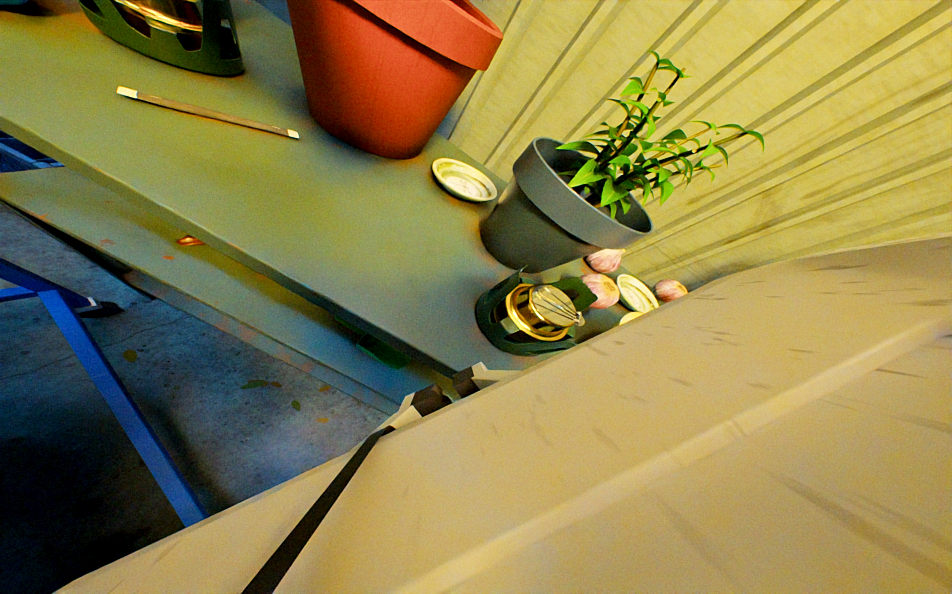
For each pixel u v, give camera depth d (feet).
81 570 1.568
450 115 1.464
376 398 2.479
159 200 0.524
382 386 1.518
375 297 0.638
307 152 0.809
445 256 0.847
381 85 0.722
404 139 0.926
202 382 2.277
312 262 0.610
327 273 0.612
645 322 0.183
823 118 0.974
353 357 1.531
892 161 0.991
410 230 0.837
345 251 0.672
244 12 1.099
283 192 0.682
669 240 1.542
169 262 1.357
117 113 0.584
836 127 0.979
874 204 1.099
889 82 0.864
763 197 1.221
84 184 1.370
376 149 0.942
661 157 1.250
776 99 0.981
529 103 1.260
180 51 0.713
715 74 0.990
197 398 2.207
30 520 1.578
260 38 1.045
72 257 2.325
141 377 2.121
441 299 0.737
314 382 2.676
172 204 0.532
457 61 0.686
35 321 2.019
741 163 1.158
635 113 1.162
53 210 1.249
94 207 1.335
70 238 1.649
